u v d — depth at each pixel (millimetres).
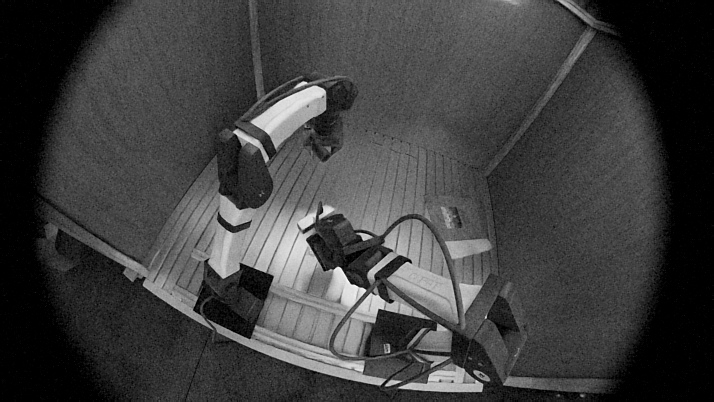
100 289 922
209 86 639
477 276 722
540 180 628
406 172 959
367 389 1021
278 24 683
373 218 788
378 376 480
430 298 251
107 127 313
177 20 364
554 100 570
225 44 607
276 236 692
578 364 273
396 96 871
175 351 910
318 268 659
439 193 909
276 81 929
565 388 259
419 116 920
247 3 580
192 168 717
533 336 455
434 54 671
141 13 256
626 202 274
